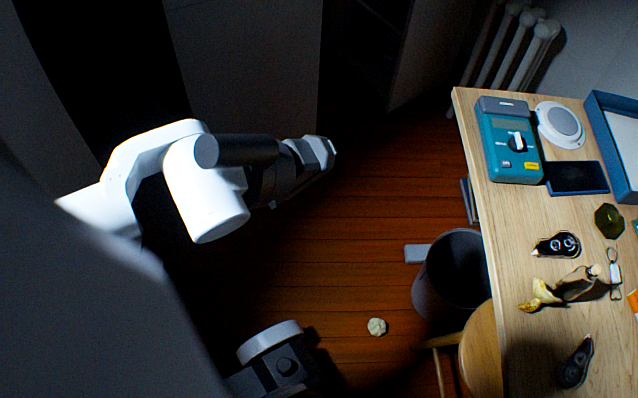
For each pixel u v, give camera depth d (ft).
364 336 4.240
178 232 4.725
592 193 2.264
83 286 0.220
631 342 1.816
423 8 4.274
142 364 0.217
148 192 4.956
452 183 5.186
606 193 2.291
